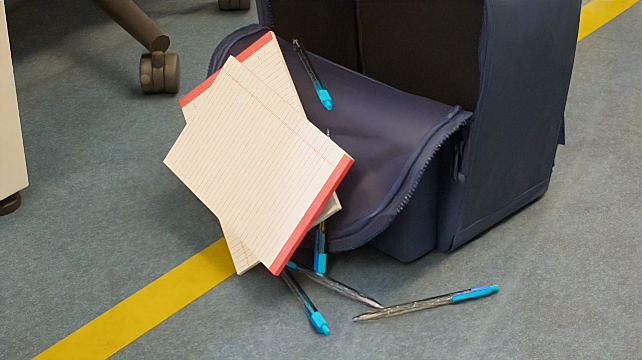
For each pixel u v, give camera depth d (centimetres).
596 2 178.1
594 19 173.1
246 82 124.6
